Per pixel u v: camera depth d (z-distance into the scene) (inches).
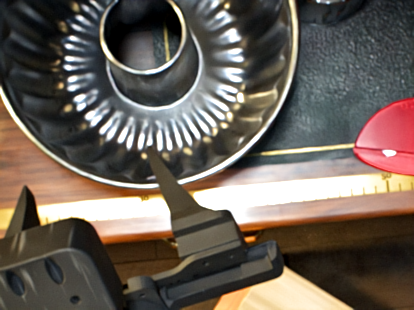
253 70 31.49
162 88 29.07
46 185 31.73
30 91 29.96
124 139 31.69
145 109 31.43
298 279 32.31
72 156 28.95
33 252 14.97
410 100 31.56
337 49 31.92
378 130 31.55
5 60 27.99
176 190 19.35
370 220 67.62
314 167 31.98
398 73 31.99
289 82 27.50
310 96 31.92
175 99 31.27
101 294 15.29
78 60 31.58
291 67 27.51
